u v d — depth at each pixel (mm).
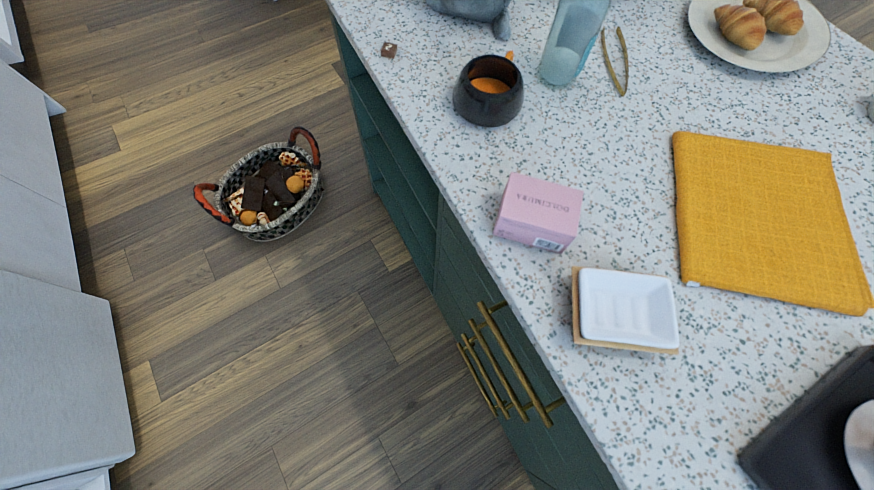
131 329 1382
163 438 1246
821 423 445
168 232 1536
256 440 1246
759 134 618
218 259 1493
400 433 1260
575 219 485
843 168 592
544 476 911
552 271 520
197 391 1302
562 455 684
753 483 426
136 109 1781
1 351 955
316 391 1308
